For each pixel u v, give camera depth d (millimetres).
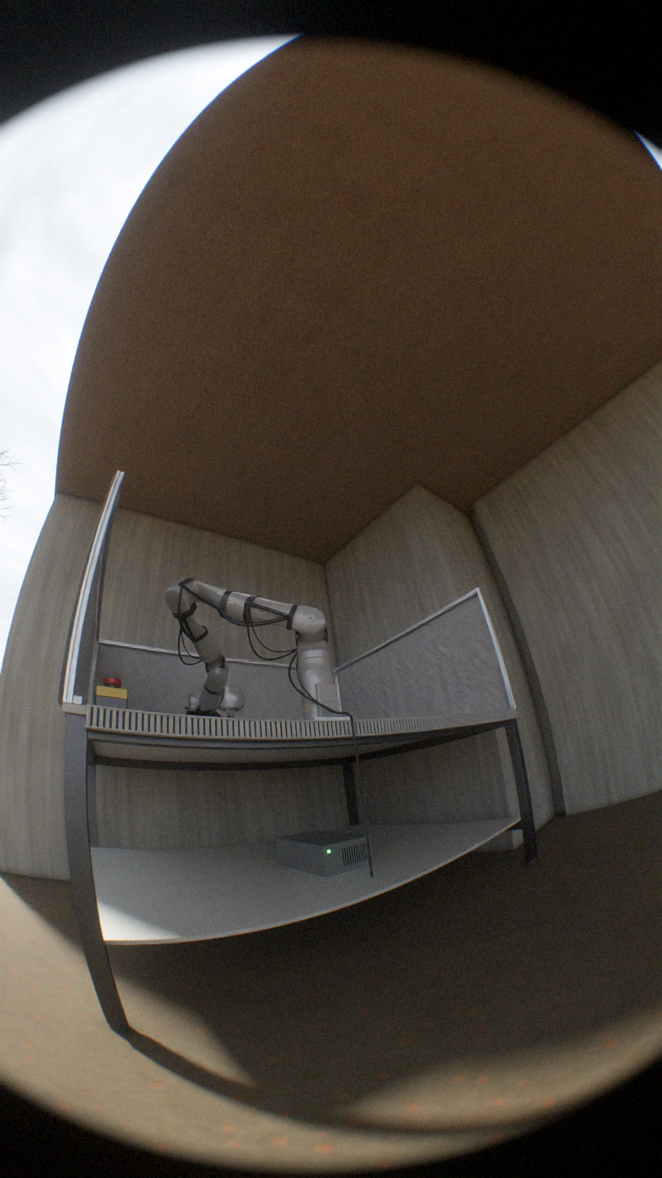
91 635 1417
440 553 2229
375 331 1458
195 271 1062
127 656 1868
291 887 857
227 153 511
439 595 2180
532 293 1132
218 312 1286
